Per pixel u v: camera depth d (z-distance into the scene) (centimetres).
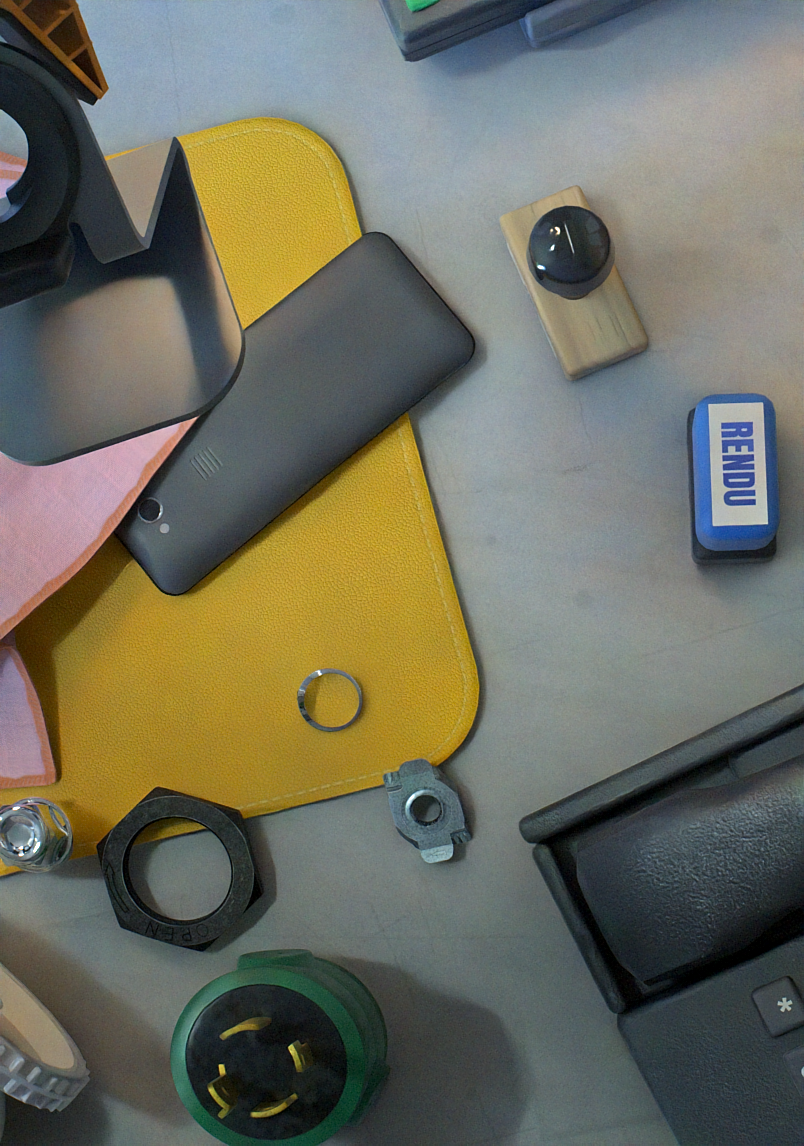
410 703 73.3
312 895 71.9
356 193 78.2
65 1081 64.6
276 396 74.7
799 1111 66.9
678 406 76.6
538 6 77.7
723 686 74.2
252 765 72.6
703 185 78.6
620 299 75.7
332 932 71.6
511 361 76.8
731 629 74.7
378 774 72.7
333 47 79.5
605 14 78.9
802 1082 66.8
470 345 76.0
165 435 74.0
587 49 79.7
